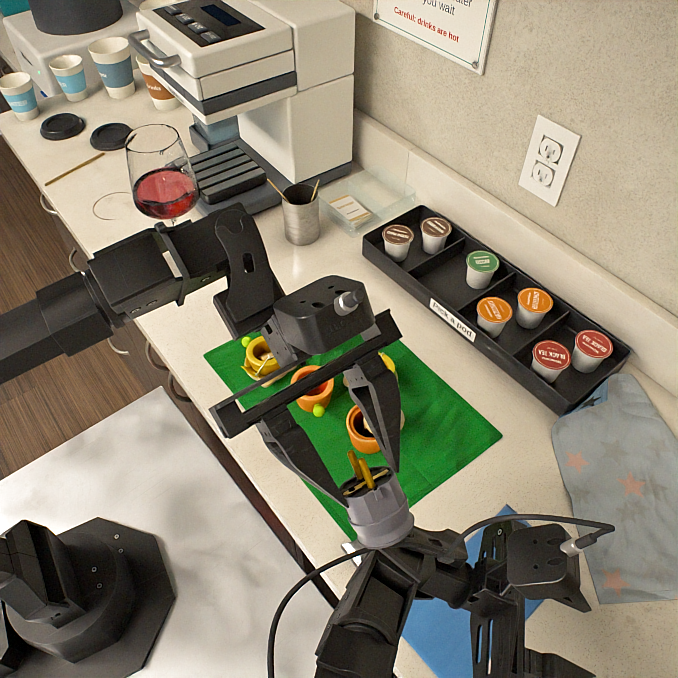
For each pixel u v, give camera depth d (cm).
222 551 73.2
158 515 76.2
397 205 104.2
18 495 77.7
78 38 136.8
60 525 75.1
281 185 103.0
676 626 59.1
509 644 44.2
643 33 60.4
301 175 102.3
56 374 190.4
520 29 72.2
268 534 74.6
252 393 77.9
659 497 68.1
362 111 106.9
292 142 96.3
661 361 76.8
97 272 35.3
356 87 104.8
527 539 43.3
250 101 86.3
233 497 77.9
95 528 74.0
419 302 88.8
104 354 195.8
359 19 95.1
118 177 109.7
